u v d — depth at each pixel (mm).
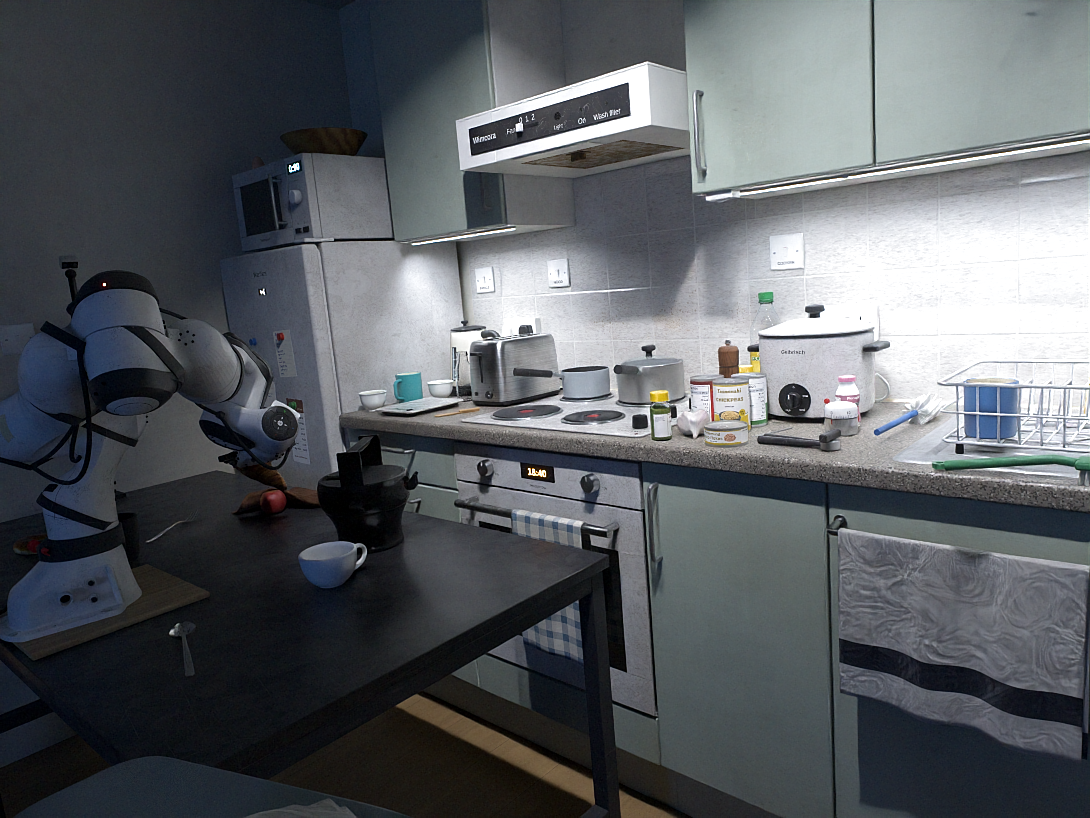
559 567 1400
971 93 1315
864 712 1371
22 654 1222
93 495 1324
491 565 1439
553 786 1921
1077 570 1048
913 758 1325
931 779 1311
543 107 1758
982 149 1336
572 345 2428
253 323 2510
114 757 945
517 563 1438
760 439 1479
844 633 1291
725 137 1628
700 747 1637
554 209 2261
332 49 2910
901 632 1231
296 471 2494
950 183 1638
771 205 1910
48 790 2080
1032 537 1141
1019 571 1095
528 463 1830
